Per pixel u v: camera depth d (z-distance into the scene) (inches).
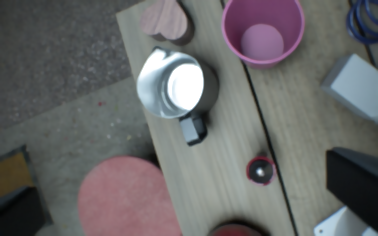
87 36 49.51
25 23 53.05
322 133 13.50
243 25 13.26
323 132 13.49
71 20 50.31
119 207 28.54
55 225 52.12
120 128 48.06
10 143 54.36
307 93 13.64
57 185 51.63
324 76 13.41
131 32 15.81
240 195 14.54
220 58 14.63
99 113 48.91
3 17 54.45
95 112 49.09
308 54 13.57
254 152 14.32
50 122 51.66
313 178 13.65
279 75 13.95
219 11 14.57
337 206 13.37
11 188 54.10
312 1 13.44
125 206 28.37
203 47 14.83
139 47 15.71
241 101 14.42
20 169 53.33
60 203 51.63
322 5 13.33
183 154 15.23
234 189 14.61
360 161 2.23
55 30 51.23
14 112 54.12
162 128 15.49
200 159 15.01
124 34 15.92
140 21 13.96
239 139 14.49
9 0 54.02
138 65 15.74
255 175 11.24
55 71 51.37
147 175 27.63
